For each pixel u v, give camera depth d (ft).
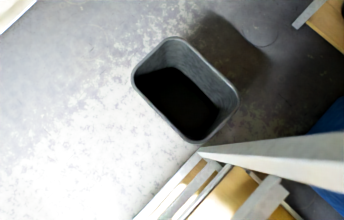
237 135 4.179
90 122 4.248
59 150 4.193
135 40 4.430
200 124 4.194
